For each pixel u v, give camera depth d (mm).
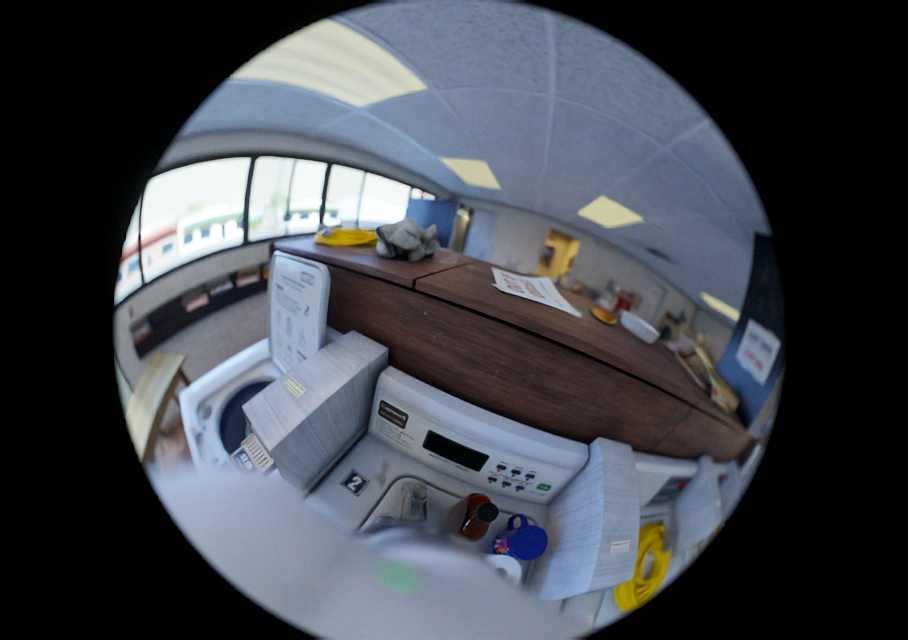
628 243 2233
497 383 394
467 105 614
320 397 291
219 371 368
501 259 4167
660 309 2872
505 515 307
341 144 1190
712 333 1572
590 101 257
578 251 3394
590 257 3338
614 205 1272
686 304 2404
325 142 1027
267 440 184
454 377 432
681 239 827
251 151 478
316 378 322
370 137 1122
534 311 335
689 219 497
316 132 804
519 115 603
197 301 548
